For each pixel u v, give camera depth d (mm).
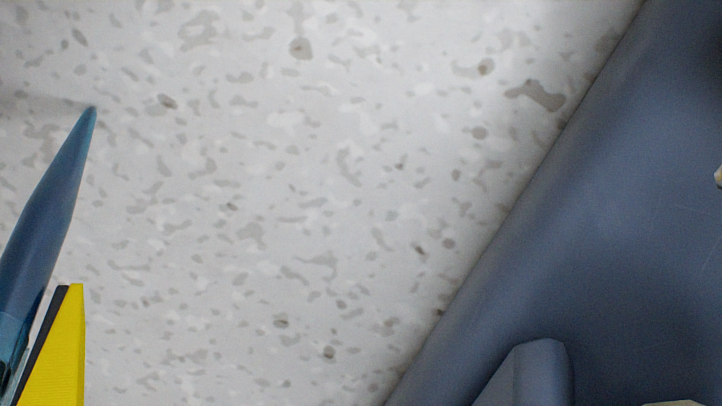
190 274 244
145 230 238
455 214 229
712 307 206
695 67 182
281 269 241
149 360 258
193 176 230
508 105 214
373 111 218
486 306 218
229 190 231
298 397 260
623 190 195
